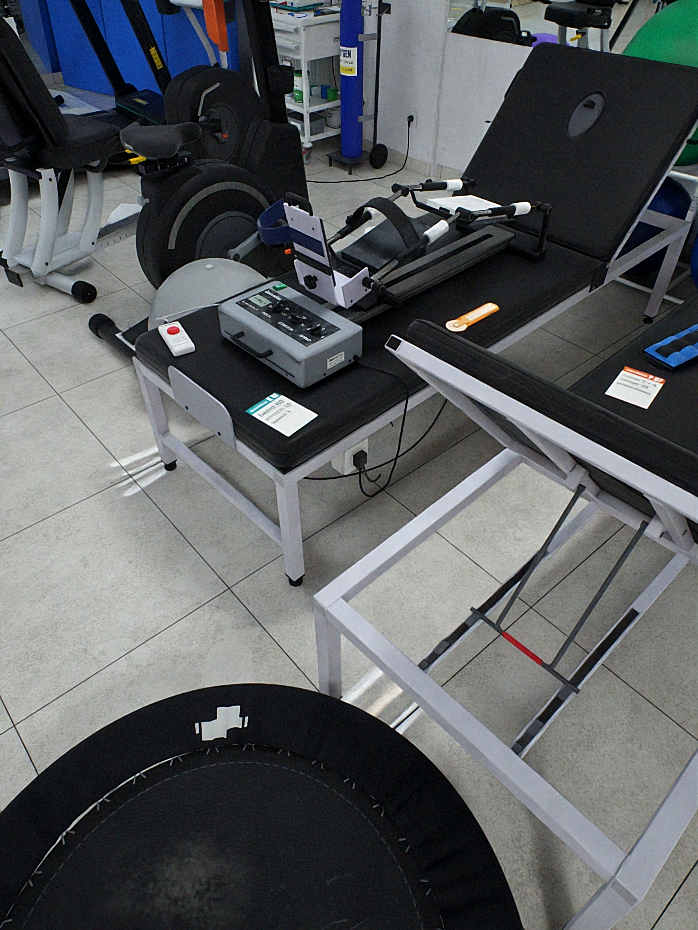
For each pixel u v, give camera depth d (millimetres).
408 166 4252
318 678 1636
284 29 3874
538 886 1313
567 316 2913
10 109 2612
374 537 1973
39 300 3017
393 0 3788
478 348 953
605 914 1015
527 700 1595
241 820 1201
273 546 1948
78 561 1909
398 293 1919
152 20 4878
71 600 1809
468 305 1968
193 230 2466
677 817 994
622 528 1999
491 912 1082
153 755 1275
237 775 1258
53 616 1772
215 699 1351
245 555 1923
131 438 2309
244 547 1945
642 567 1891
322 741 1292
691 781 1032
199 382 1684
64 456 2240
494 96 3620
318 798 1227
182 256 2490
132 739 1294
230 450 2262
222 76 3386
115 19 5055
